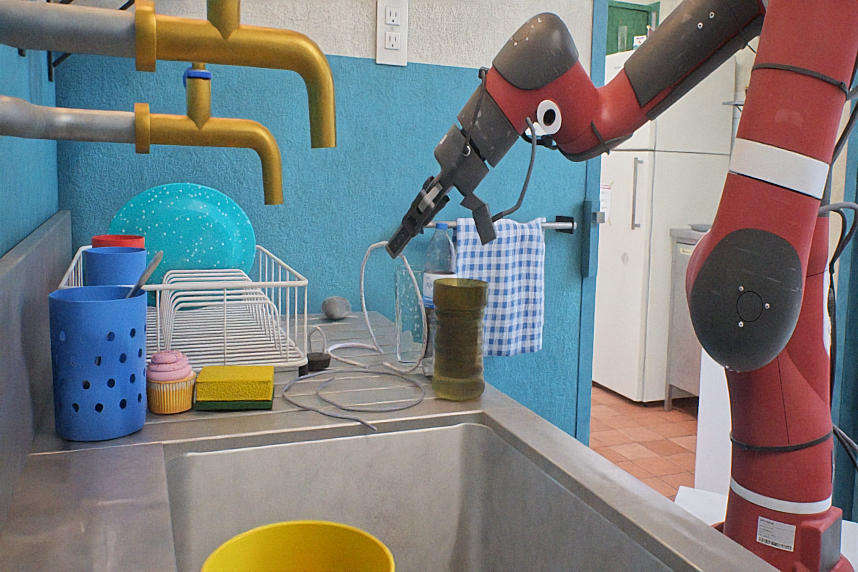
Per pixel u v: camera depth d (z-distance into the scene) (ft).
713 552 2.079
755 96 2.817
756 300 2.808
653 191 15.062
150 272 2.803
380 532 3.083
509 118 3.411
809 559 3.341
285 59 1.645
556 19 3.380
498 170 5.626
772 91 2.754
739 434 3.543
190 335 3.918
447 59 5.385
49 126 2.021
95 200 4.588
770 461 3.394
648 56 3.492
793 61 2.710
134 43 1.524
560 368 6.004
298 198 5.066
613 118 3.579
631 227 15.089
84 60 4.493
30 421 2.605
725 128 15.589
